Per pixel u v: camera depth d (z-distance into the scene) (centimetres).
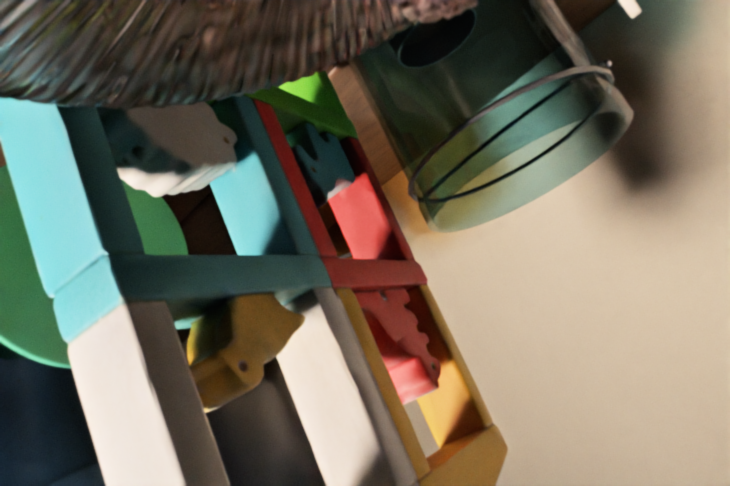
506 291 41.6
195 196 34.1
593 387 38.3
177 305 12.1
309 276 15.8
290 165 18.2
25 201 12.2
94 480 34.8
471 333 43.4
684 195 34.6
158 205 27.3
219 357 11.9
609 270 37.4
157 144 13.8
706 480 34.7
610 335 37.5
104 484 35.0
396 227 23.1
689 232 34.5
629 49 36.0
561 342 39.4
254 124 17.7
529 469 41.2
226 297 13.0
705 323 34.3
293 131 21.2
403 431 15.9
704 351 34.4
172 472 9.9
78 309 11.2
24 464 35.3
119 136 13.6
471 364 43.6
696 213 34.3
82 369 11.2
